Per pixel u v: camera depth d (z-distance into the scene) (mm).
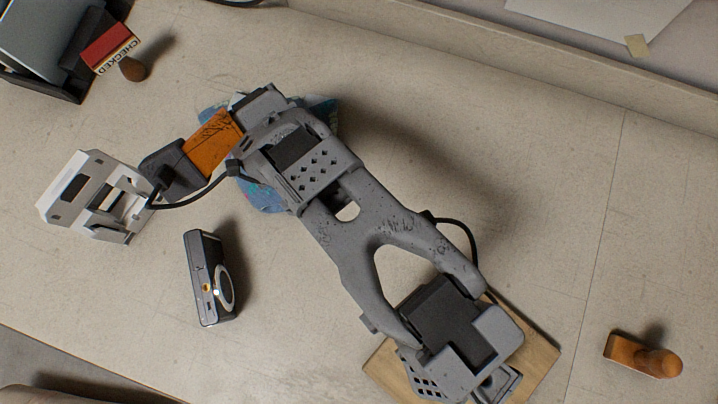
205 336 461
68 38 498
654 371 391
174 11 549
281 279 474
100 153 382
